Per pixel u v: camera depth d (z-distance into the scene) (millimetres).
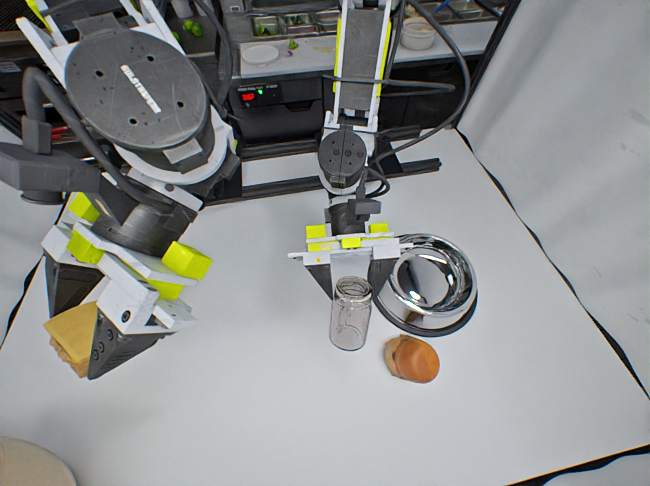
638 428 402
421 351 381
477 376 441
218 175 224
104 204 160
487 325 485
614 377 439
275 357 458
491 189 666
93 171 141
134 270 174
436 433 400
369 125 362
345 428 404
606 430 401
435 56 1039
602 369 445
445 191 663
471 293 455
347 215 338
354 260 559
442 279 519
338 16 1293
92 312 208
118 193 163
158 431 403
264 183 641
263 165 717
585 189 470
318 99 1141
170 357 459
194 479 373
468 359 455
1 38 912
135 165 157
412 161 680
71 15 161
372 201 294
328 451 389
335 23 1196
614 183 427
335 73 339
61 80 141
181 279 178
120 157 1287
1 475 250
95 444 395
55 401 425
